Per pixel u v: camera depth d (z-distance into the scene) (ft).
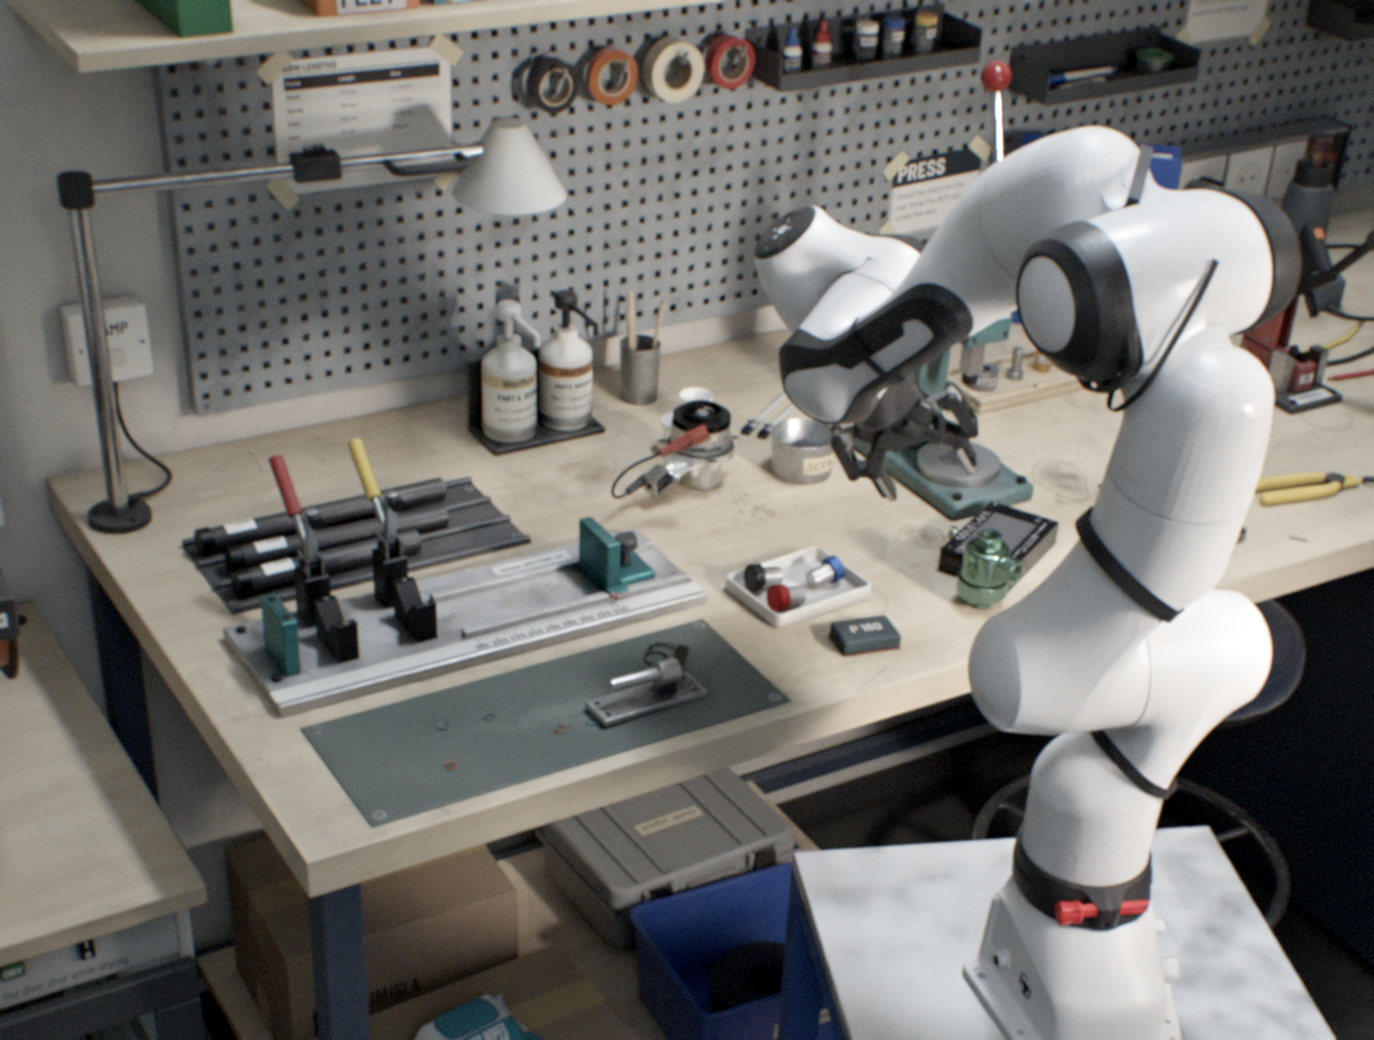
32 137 7.137
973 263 5.370
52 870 6.632
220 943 9.186
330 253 7.826
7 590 6.256
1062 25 9.108
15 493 7.756
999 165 5.288
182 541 7.375
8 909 6.466
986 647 5.411
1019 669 5.333
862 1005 5.993
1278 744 10.375
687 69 8.096
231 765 6.426
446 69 7.695
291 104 7.454
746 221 8.749
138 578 7.201
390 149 7.738
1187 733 5.541
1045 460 8.293
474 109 7.837
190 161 7.370
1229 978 6.174
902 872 6.517
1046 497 8.029
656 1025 8.778
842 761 10.640
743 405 8.584
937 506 7.884
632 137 8.255
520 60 7.835
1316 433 8.608
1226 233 4.881
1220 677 5.463
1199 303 4.826
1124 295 4.756
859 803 11.177
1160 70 9.245
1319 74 10.087
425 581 7.189
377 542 6.974
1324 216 9.822
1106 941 5.787
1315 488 8.089
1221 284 4.868
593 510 7.769
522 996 8.215
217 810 8.976
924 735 10.875
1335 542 7.831
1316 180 9.727
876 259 6.032
